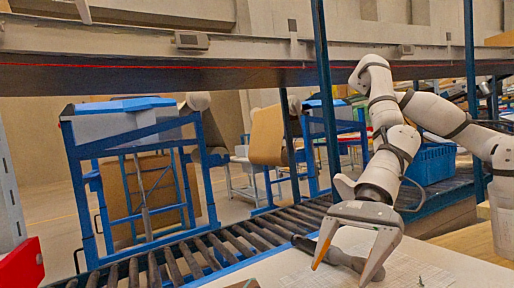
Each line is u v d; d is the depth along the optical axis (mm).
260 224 1879
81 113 1728
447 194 2038
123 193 3049
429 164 2192
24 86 1169
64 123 1535
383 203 440
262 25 7510
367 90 780
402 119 606
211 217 1959
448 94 4573
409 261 538
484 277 471
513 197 666
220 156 2052
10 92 1240
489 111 4651
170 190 3307
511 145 652
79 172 1568
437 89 4205
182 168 2773
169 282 1825
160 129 1782
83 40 902
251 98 8016
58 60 910
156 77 1275
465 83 4343
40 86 1194
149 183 3183
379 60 744
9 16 813
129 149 1700
